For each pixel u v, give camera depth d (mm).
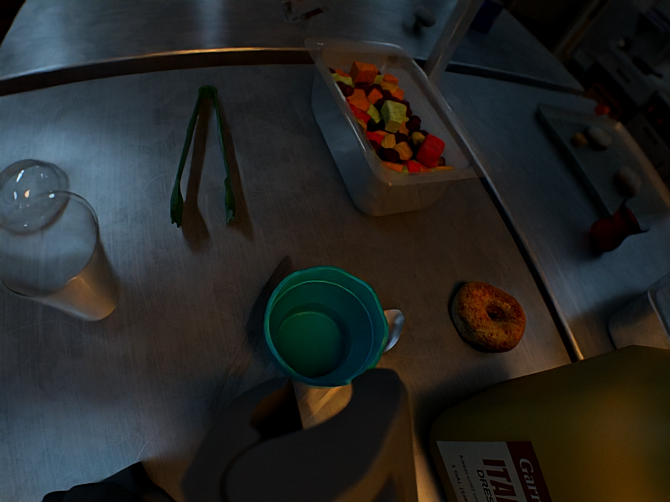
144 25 506
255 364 312
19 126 354
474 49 771
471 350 375
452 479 267
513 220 497
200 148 408
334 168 446
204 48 506
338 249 391
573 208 562
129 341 289
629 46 1550
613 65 1667
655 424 132
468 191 495
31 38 433
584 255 511
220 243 358
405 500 119
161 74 455
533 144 622
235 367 305
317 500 82
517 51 871
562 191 576
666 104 1426
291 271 365
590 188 596
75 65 429
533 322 417
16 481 203
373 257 398
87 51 445
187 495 87
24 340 258
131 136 391
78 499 139
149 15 524
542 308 432
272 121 459
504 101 673
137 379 276
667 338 341
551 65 914
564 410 173
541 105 675
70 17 479
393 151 389
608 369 189
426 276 405
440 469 284
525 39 964
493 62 766
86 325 283
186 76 464
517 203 517
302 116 478
